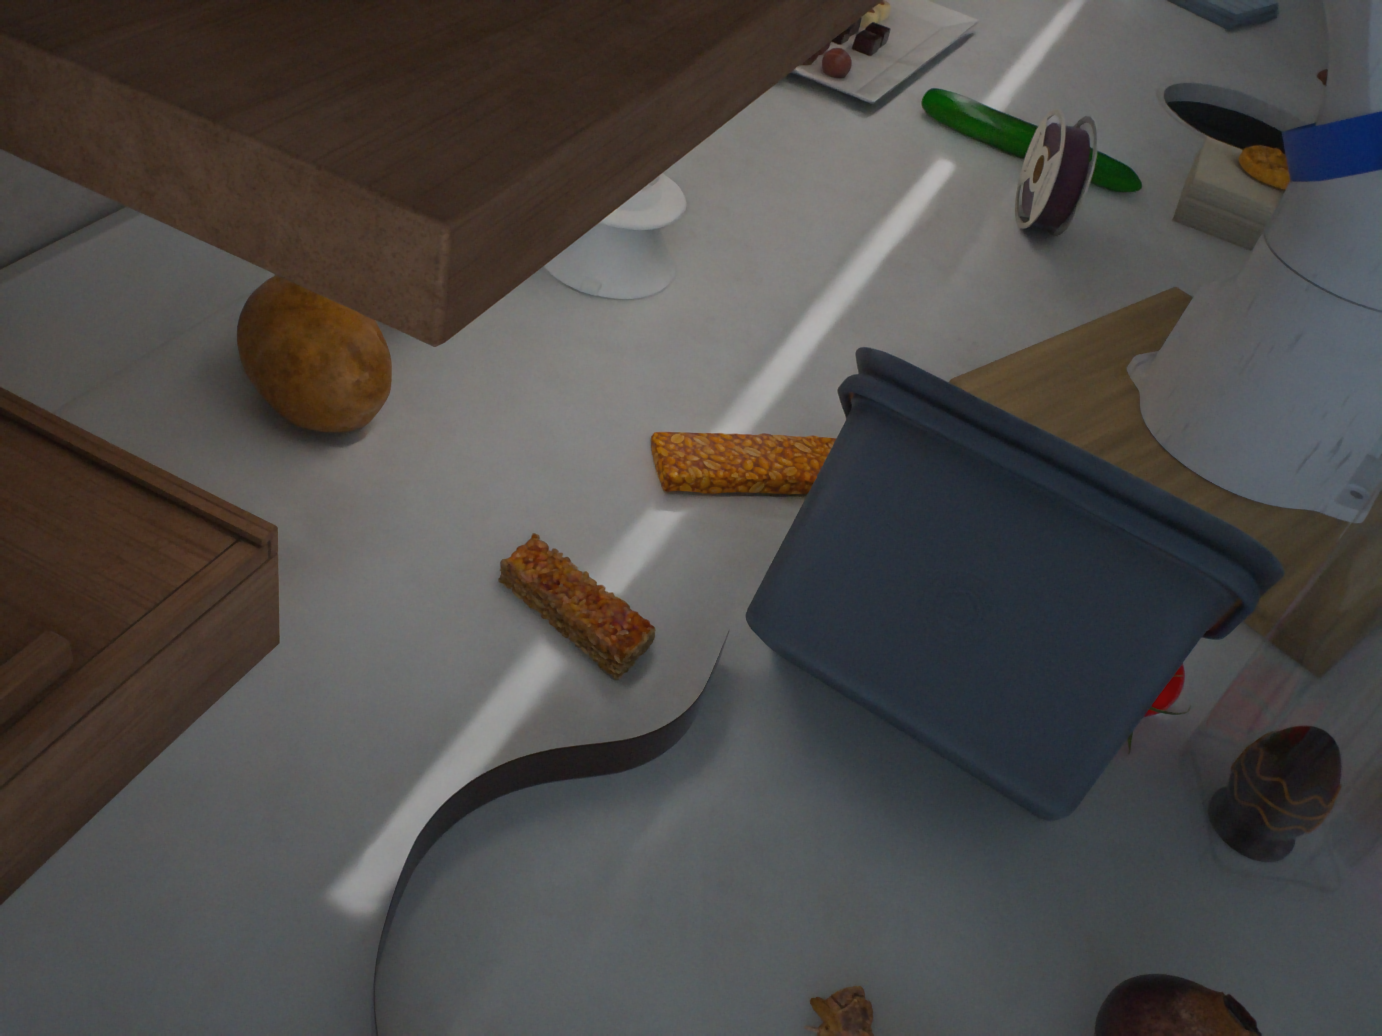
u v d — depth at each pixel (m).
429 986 0.482
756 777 0.587
